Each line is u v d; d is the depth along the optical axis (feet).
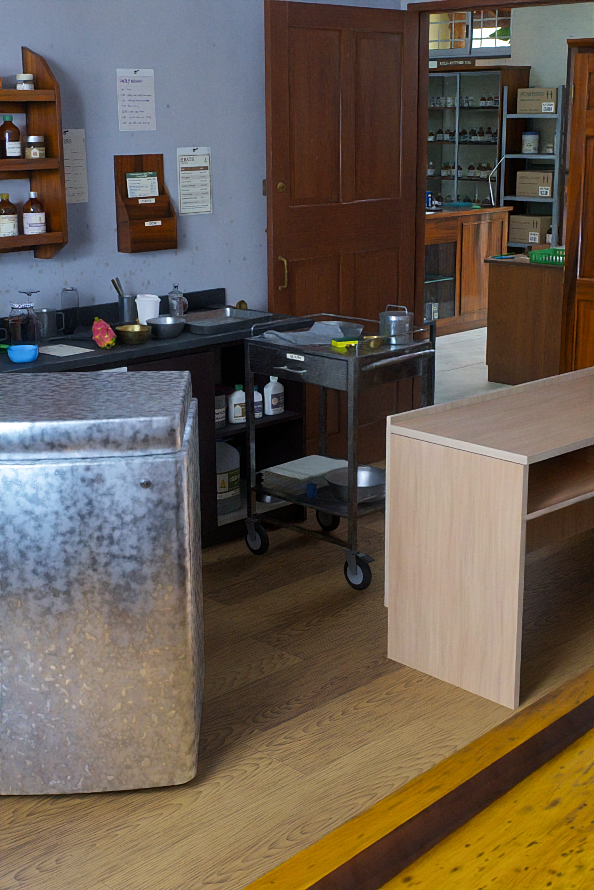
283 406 16.914
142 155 16.284
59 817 10.078
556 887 5.009
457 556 11.979
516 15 34.633
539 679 12.430
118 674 9.966
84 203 15.825
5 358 14.032
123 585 9.786
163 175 16.578
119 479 9.567
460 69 34.647
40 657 9.870
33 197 14.741
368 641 13.346
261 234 18.027
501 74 33.850
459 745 11.157
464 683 12.211
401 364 14.825
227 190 17.435
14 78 14.834
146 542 9.730
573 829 5.390
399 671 12.630
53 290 15.731
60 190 14.788
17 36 14.765
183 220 16.984
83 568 9.708
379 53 18.472
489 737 5.978
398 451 12.302
